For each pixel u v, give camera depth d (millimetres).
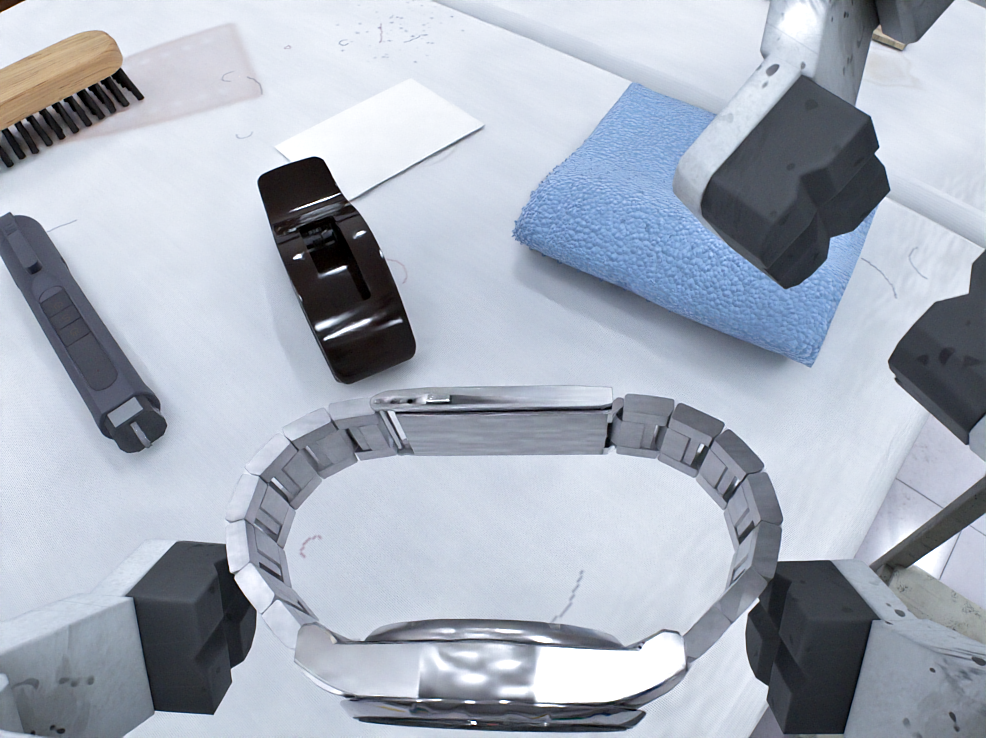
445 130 393
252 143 396
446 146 385
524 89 420
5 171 394
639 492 258
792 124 67
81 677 72
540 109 407
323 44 465
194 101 430
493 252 335
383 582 240
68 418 284
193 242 347
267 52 461
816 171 65
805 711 80
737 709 212
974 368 52
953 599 822
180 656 80
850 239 296
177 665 80
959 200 354
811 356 262
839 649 77
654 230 286
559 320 308
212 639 85
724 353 296
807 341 260
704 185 72
